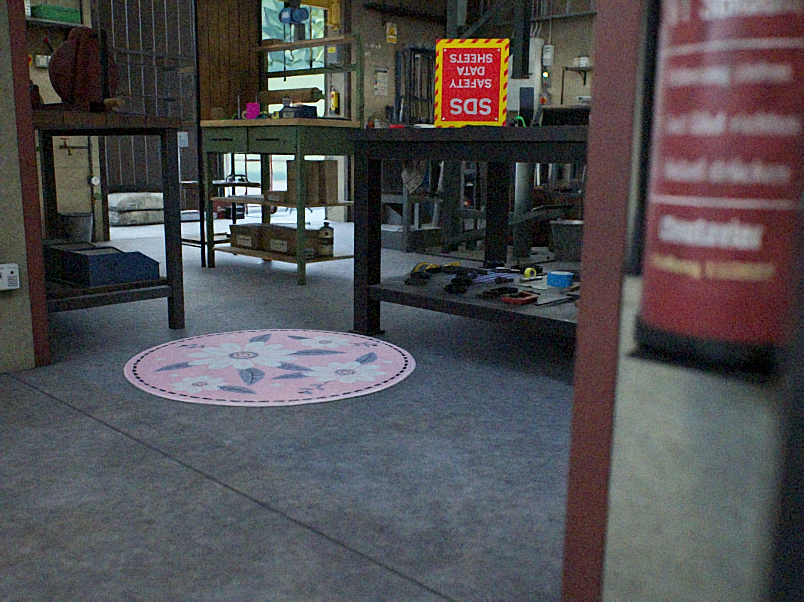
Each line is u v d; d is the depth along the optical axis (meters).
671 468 0.847
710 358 0.629
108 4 7.489
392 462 1.892
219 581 1.362
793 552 0.232
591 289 0.882
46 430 2.073
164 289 3.182
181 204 8.364
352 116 7.978
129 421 2.150
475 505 1.668
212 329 3.255
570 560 0.950
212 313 3.570
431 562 1.434
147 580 1.362
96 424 2.123
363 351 2.910
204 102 4.800
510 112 8.828
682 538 0.849
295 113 4.194
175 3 7.987
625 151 0.833
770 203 0.596
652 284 0.673
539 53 8.366
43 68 5.715
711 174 0.611
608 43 0.830
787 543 0.233
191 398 2.339
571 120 2.458
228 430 2.092
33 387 2.440
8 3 2.438
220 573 1.387
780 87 0.580
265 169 5.126
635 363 0.860
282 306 3.751
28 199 2.565
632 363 0.862
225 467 1.849
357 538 1.519
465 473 1.833
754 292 0.610
